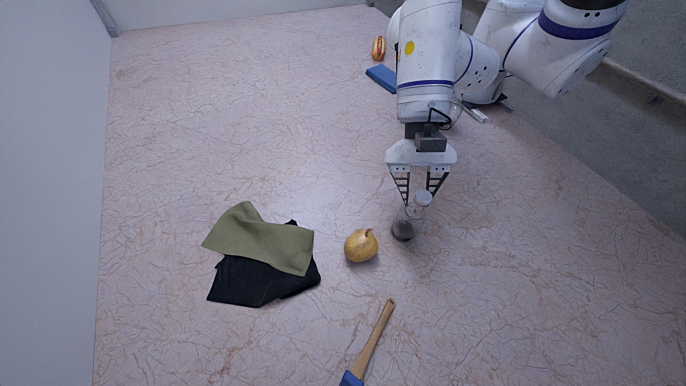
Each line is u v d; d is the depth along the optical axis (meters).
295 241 0.535
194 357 0.426
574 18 0.544
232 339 0.445
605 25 0.538
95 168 0.607
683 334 0.498
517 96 1.738
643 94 1.211
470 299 0.511
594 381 0.443
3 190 0.370
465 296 0.514
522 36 0.670
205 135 0.735
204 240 0.547
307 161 0.702
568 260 0.576
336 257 0.545
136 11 1.041
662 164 1.230
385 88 0.931
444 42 0.385
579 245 0.601
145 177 0.635
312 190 0.645
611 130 1.358
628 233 0.630
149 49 0.993
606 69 1.298
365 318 0.478
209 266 0.516
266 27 1.173
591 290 0.538
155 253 0.525
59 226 0.444
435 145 0.386
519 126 0.856
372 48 1.081
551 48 0.608
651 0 1.100
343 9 1.359
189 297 0.480
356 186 0.661
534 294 0.525
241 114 0.800
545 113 1.617
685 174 1.175
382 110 0.860
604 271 0.566
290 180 0.659
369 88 0.932
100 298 0.469
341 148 0.740
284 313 0.474
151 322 0.452
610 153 1.393
